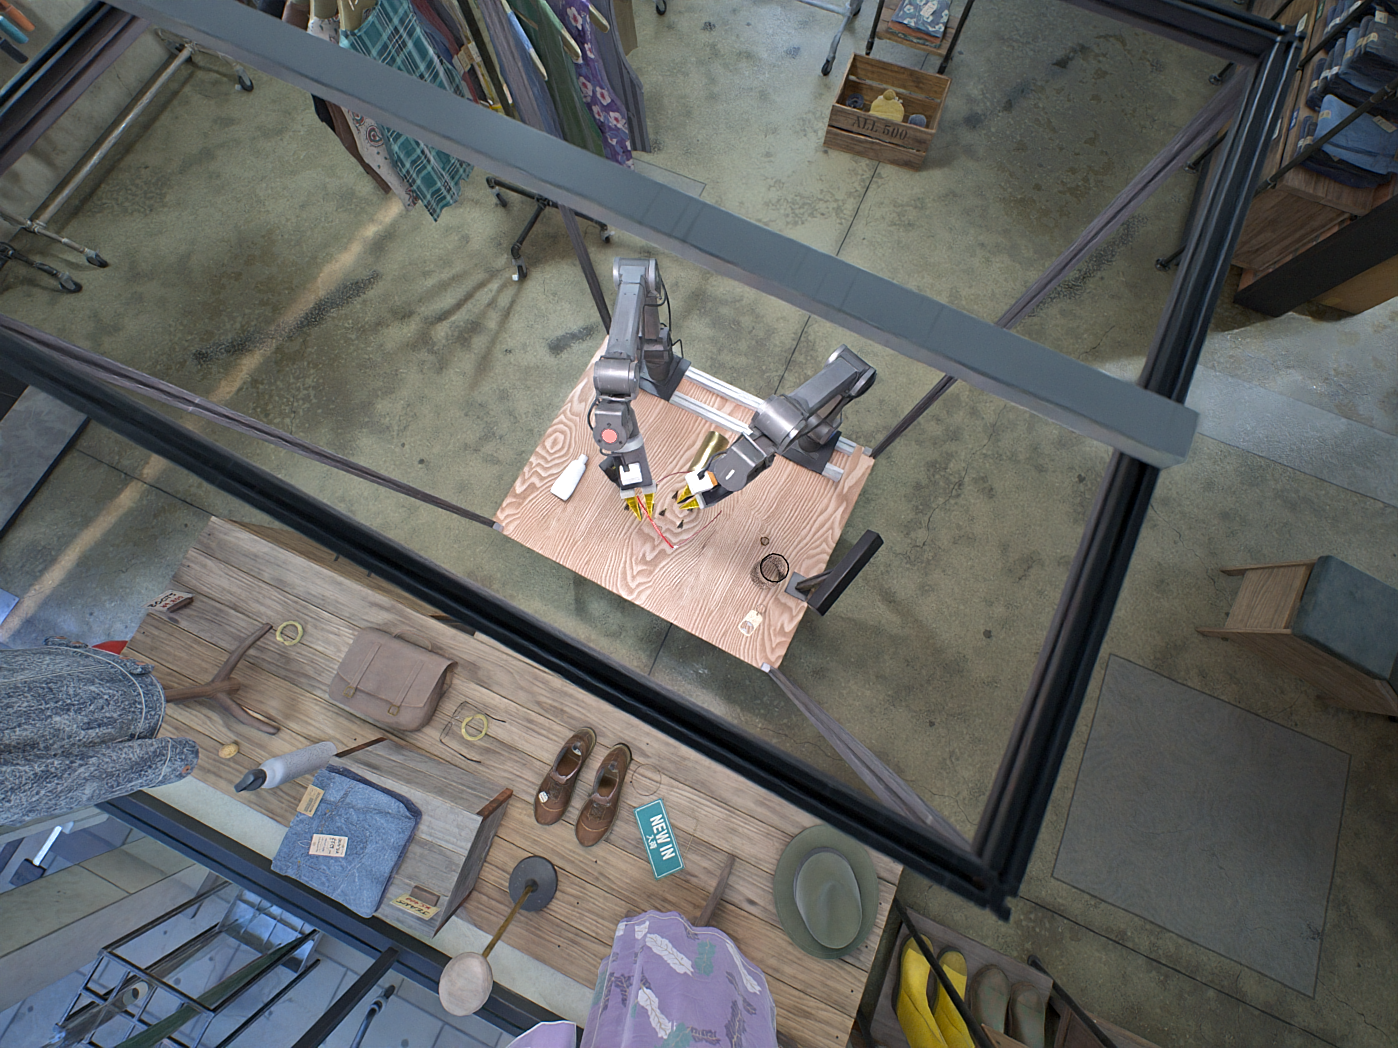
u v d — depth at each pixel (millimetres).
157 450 307
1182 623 2000
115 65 2485
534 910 1379
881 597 2025
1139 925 1776
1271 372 2235
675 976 956
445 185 1699
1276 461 2145
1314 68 1973
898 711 1931
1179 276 348
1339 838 1834
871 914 1374
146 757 1024
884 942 1766
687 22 2684
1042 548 2067
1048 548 2067
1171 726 1918
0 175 373
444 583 289
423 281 2345
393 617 1563
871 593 2029
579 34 1400
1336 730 1913
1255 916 1781
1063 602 299
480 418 2196
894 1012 1596
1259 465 2142
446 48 1693
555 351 2266
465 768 1469
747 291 2330
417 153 1553
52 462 2129
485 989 1008
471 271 2356
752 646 1265
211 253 2381
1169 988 1735
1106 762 1891
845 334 2281
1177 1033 1707
